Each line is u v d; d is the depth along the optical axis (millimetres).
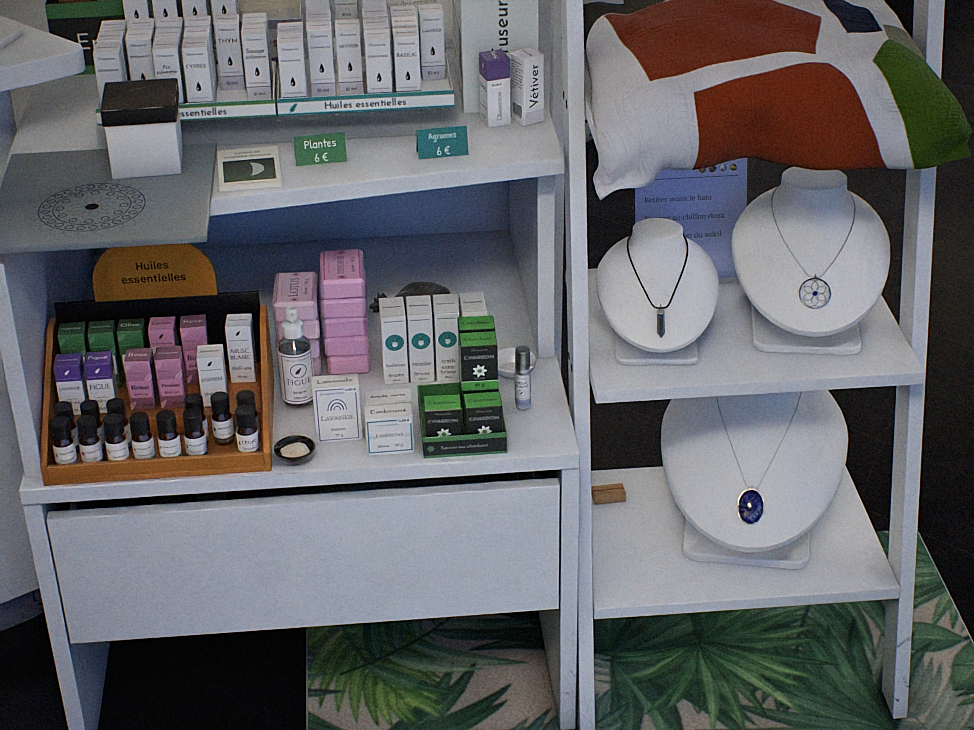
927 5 1979
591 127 1940
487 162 2007
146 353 2048
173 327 2077
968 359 3063
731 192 2230
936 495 2718
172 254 2069
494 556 2112
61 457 1995
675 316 2046
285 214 2482
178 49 2010
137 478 2004
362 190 1975
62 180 1967
